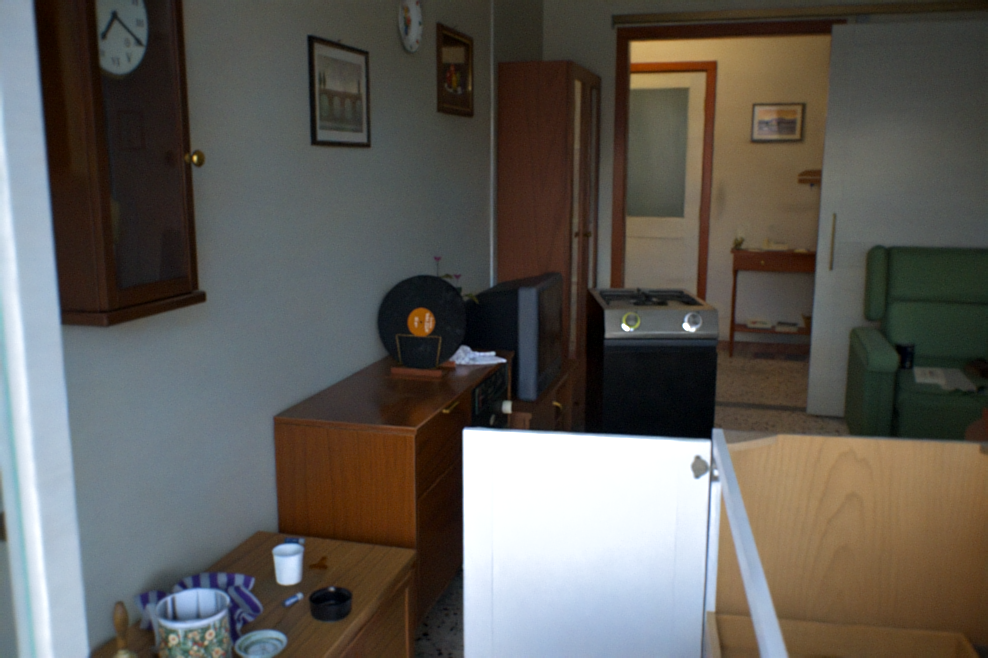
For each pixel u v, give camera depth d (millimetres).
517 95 4369
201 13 2041
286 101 2434
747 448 1820
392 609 2098
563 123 4334
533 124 4373
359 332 2977
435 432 2484
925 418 3854
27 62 858
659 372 3219
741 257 6623
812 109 6587
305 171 2558
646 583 1967
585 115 4695
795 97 6604
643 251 7108
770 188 6759
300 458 2423
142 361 1902
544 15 5295
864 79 4844
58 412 920
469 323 3598
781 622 1885
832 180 4968
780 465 1874
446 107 3660
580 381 4962
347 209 2839
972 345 4340
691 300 3412
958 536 1842
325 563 2130
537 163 4401
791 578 1914
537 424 3574
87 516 1764
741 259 6626
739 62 6663
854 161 4928
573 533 1973
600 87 5108
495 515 1995
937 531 1847
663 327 3195
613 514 1951
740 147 6765
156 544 1981
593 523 1962
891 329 4440
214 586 1871
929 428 3857
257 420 2372
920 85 4778
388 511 2380
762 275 6884
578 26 5255
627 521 1948
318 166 2633
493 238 4499
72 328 1698
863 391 3989
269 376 2421
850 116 4894
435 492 2508
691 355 3209
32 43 862
